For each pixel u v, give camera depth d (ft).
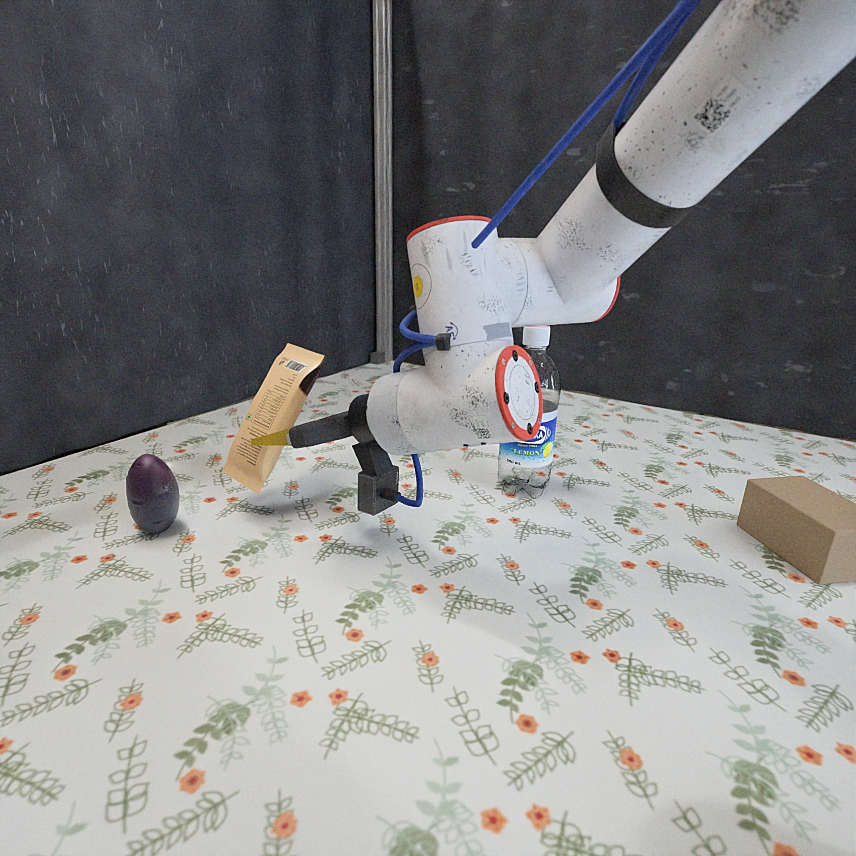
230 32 2.995
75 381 2.692
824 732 1.286
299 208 3.646
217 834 1.049
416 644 1.531
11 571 1.813
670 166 1.170
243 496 2.332
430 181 4.035
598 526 2.150
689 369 3.441
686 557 1.958
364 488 1.793
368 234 4.257
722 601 1.731
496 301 1.474
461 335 1.445
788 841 1.055
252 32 3.089
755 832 1.070
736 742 1.256
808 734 1.280
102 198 2.633
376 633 1.569
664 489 2.464
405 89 3.963
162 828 1.058
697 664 1.479
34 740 1.230
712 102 1.049
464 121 3.790
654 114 1.149
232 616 1.626
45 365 2.583
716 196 3.099
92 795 1.116
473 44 3.607
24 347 2.482
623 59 3.177
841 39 0.910
